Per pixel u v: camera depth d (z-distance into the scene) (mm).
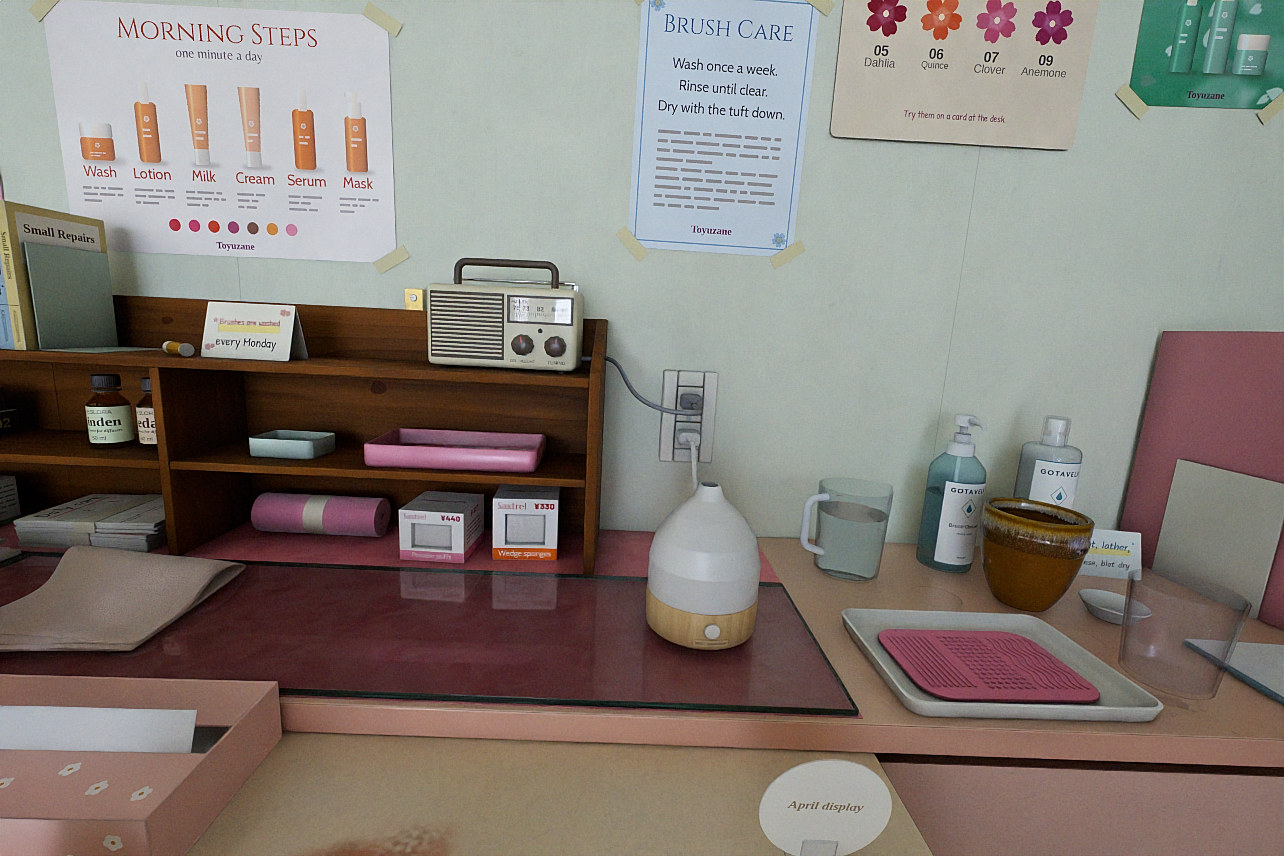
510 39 652
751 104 665
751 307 710
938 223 694
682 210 686
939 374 728
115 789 293
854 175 683
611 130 671
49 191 677
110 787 294
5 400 703
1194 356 671
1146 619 581
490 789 359
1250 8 651
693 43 653
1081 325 719
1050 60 655
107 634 442
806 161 679
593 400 579
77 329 619
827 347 721
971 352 724
